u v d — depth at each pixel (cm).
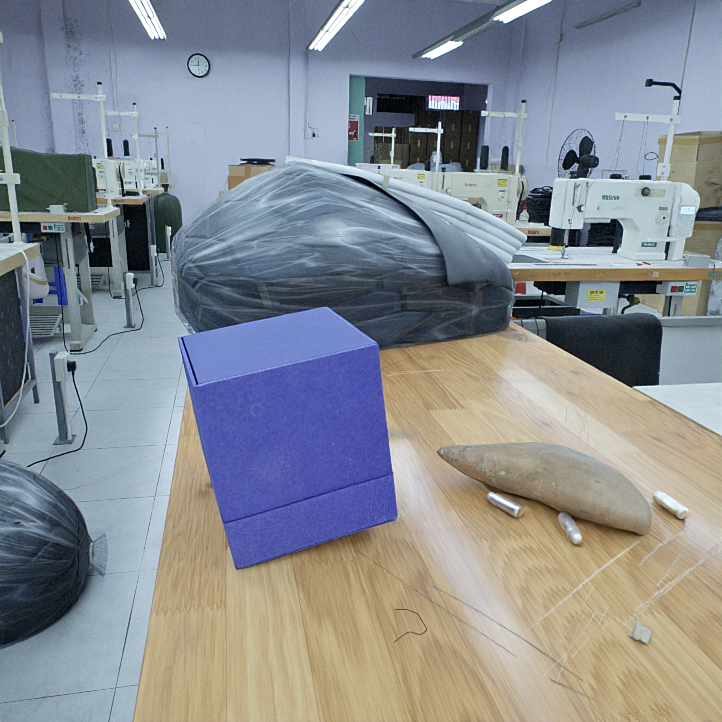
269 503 46.2
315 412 45.4
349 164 955.6
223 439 43.5
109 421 262.1
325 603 43.8
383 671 38.1
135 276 585.3
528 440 71.4
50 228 330.5
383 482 49.2
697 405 84.2
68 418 240.7
